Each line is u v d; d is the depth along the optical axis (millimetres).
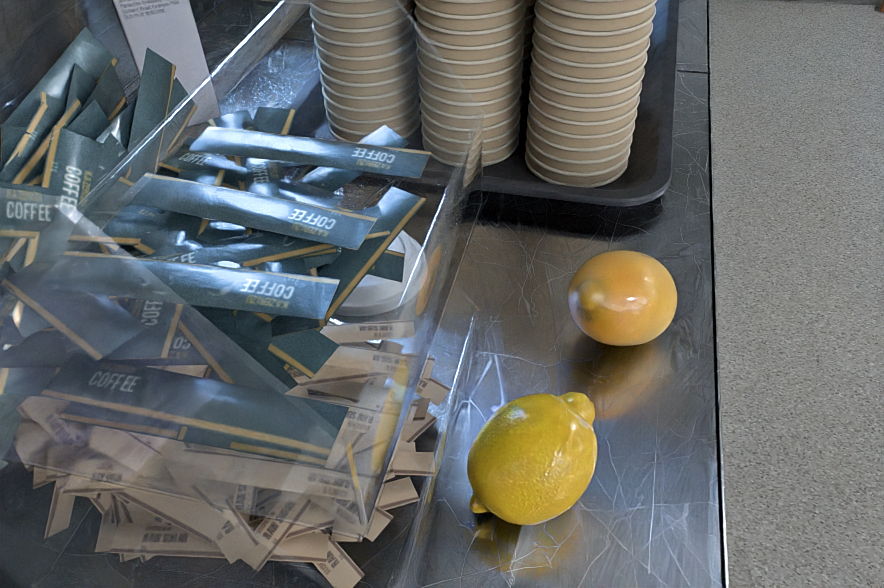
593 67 532
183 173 316
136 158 321
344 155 306
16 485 424
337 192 622
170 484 369
